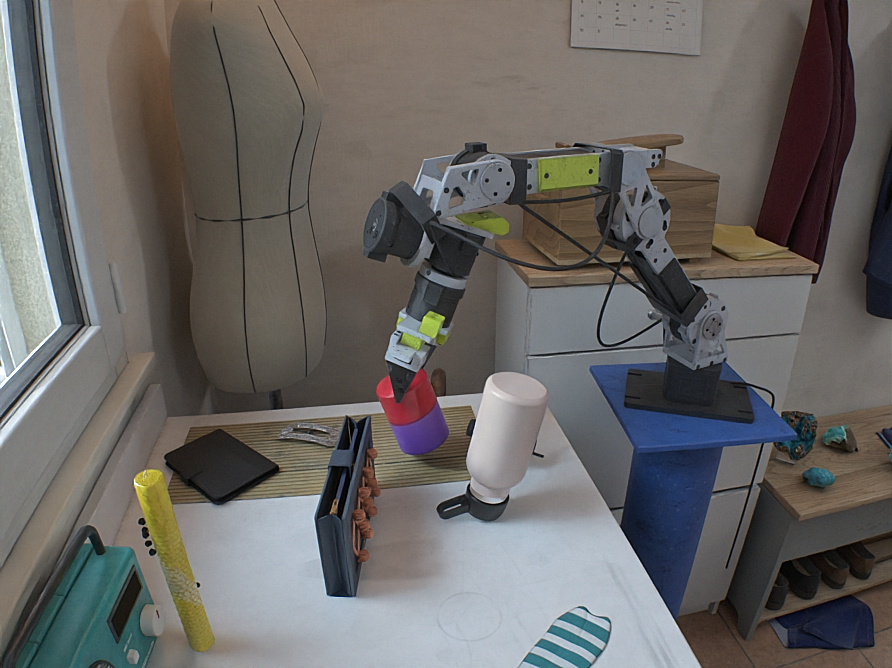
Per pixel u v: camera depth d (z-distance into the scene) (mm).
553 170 699
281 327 939
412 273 1323
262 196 889
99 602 448
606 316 1130
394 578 631
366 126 1184
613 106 1239
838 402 1684
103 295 716
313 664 528
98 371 686
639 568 634
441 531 700
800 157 1226
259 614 581
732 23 1197
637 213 767
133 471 760
